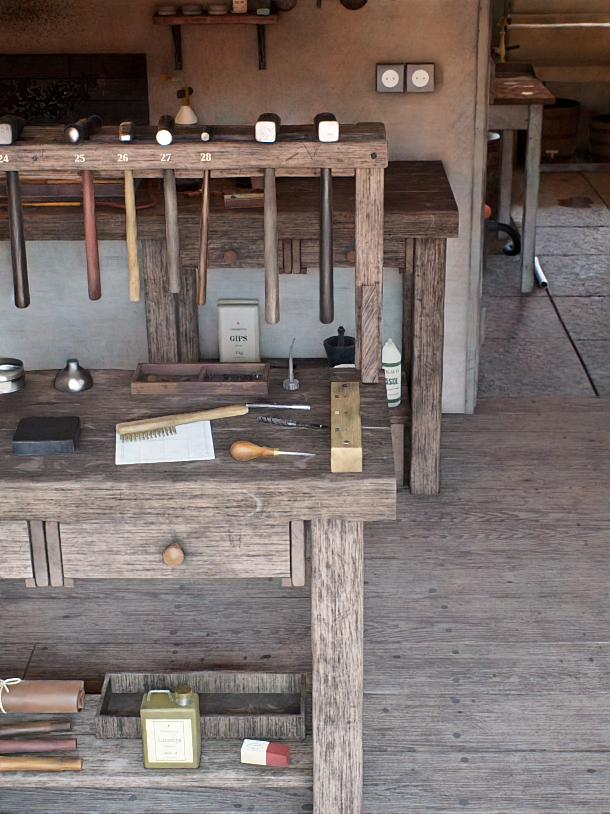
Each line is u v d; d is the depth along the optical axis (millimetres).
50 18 4033
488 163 6492
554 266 6060
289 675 2631
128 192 2269
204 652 3173
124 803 2673
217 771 2434
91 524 2117
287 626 3275
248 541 2124
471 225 4243
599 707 2954
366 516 2077
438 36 4036
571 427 4378
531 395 4638
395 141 4157
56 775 2429
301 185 3868
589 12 8047
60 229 3611
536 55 7581
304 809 2650
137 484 2067
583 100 8244
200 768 2443
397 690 3021
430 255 3656
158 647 3195
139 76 4041
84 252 4306
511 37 7547
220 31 4040
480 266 4356
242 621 3298
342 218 3588
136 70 4034
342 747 2285
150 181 3887
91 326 4400
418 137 4151
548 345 5100
